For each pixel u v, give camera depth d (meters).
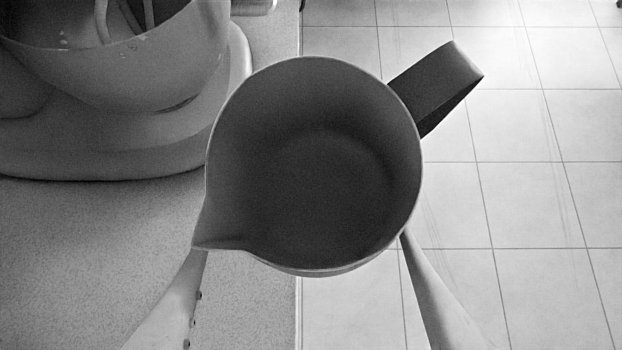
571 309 1.267
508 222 1.376
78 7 0.414
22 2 0.361
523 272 1.310
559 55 1.660
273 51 0.510
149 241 0.412
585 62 1.648
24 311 0.385
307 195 0.258
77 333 0.377
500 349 1.219
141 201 0.429
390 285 1.289
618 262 1.327
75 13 0.413
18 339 0.375
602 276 1.308
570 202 1.408
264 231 0.245
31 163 0.410
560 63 1.644
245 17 0.531
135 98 0.335
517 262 1.323
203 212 0.144
